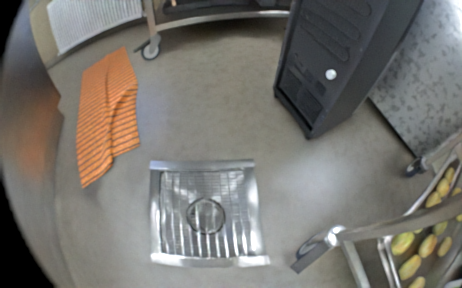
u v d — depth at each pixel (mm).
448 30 349
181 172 612
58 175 372
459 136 364
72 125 540
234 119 721
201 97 762
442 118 514
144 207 462
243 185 631
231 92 801
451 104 454
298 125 749
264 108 774
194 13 828
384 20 290
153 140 610
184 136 644
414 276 195
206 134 665
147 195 489
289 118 763
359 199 588
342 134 754
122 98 659
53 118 411
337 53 437
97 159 498
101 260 269
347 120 806
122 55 872
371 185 626
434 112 546
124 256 328
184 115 697
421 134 639
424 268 202
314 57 538
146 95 725
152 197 486
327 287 380
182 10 828
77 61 813
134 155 558
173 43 981
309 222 526
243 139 676
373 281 376
